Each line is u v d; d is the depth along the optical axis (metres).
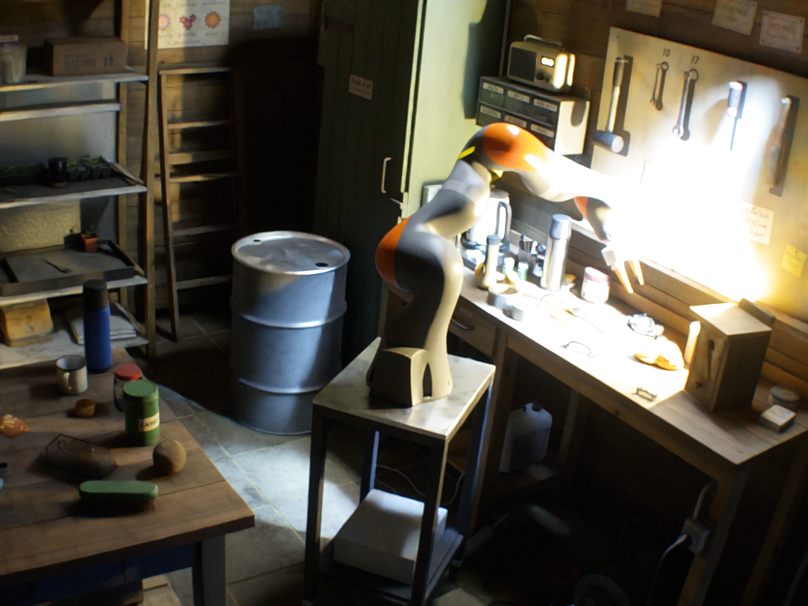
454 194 2.485
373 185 3.668
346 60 3.703
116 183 3.993
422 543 2.506
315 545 2.659
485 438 3.134
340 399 2.488
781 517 2.584
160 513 1.980
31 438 2.192
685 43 2.763
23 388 2.413
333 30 3.754
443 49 3.346
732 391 2.446
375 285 3.762
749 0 2.521
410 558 2.647
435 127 3.460
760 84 2.524
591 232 3.099
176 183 4.562
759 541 2.763
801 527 2.615
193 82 4.406
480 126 3.454
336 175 3.898
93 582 1.912
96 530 1.893
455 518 3.375
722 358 2.401
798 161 2.457
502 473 3.383
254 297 3.615
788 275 2.546
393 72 3.439
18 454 2.119
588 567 3.025
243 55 4.496
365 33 3.559
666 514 3.113
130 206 4.472
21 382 2.442
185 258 4.746
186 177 4.352
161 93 4.209
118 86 4.168
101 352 2.514
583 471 3.463
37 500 1.961
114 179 4.047
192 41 4.318
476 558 3.157
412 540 2.729
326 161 3.951
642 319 2.940
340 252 3.831
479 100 3.437
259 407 3.785
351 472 3.608
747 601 2.719
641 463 3.192
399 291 3.426
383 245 2.473
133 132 4.333
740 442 2.303
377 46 3.503
